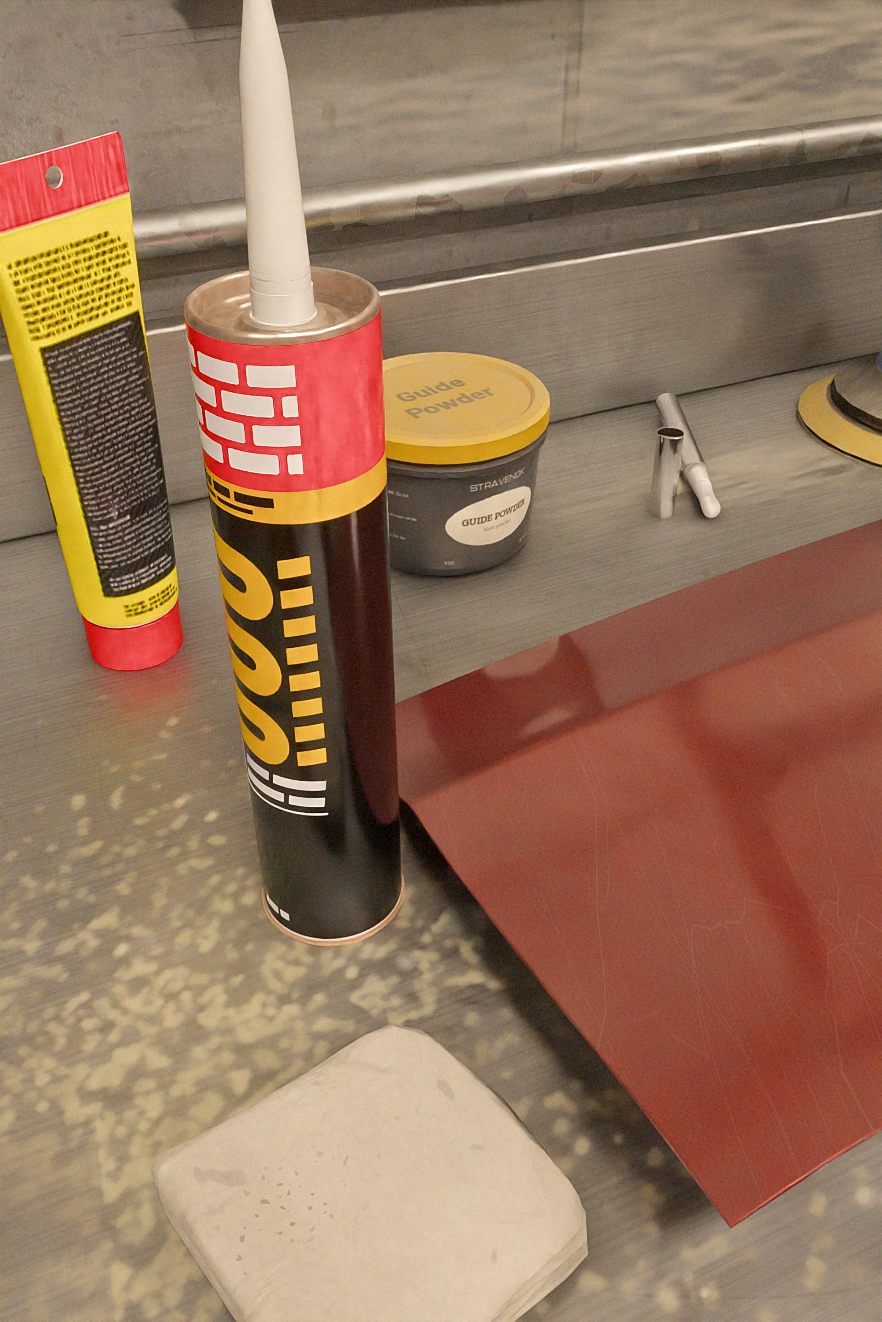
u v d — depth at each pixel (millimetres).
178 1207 311
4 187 410
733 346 753
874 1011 314
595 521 634
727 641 480
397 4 576
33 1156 346
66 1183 339
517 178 625
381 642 347
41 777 477
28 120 537
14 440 594
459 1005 387
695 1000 329
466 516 568
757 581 531
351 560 320
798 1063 305
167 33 541
